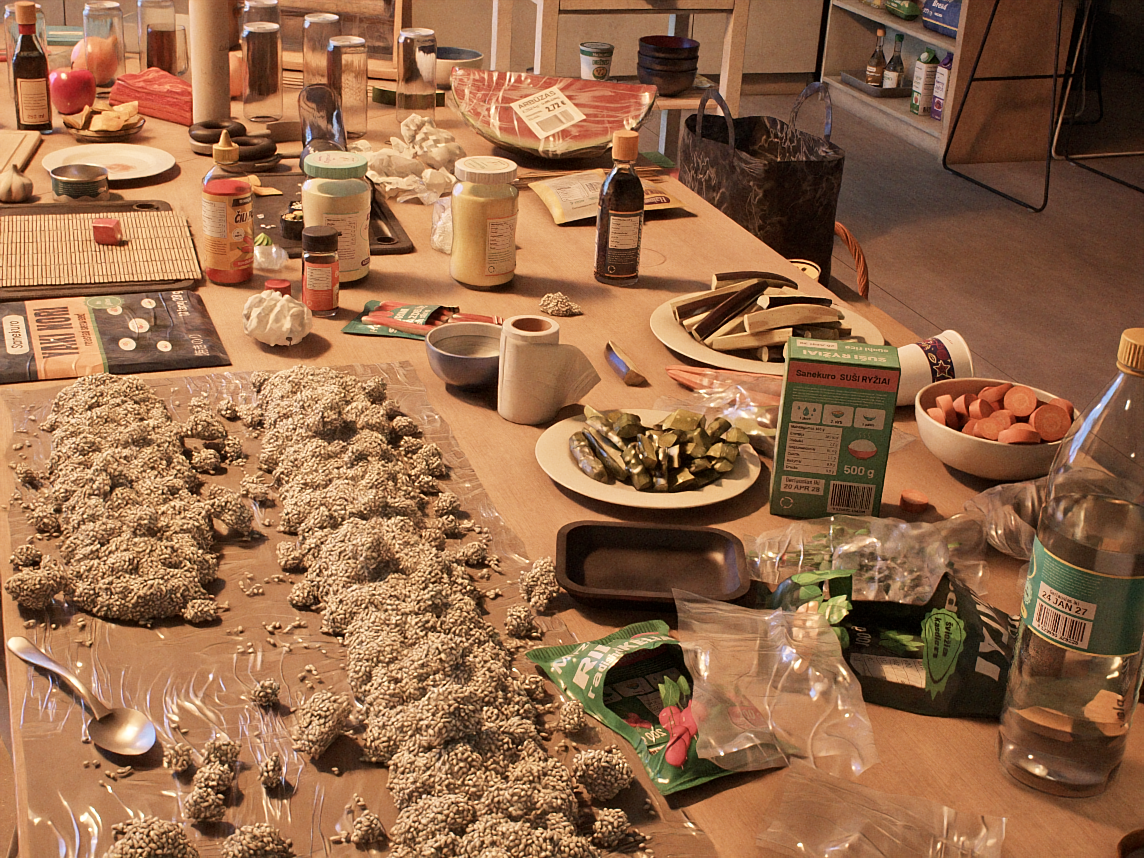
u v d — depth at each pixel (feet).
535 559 4.641
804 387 4.797
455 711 3.612
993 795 3.759
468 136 8.861
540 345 5.363
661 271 6.999
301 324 6.070
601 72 14.451
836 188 9.573
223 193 6.350
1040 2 18.194
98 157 7.984
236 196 6.368
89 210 7.204
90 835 3.444
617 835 3.501
